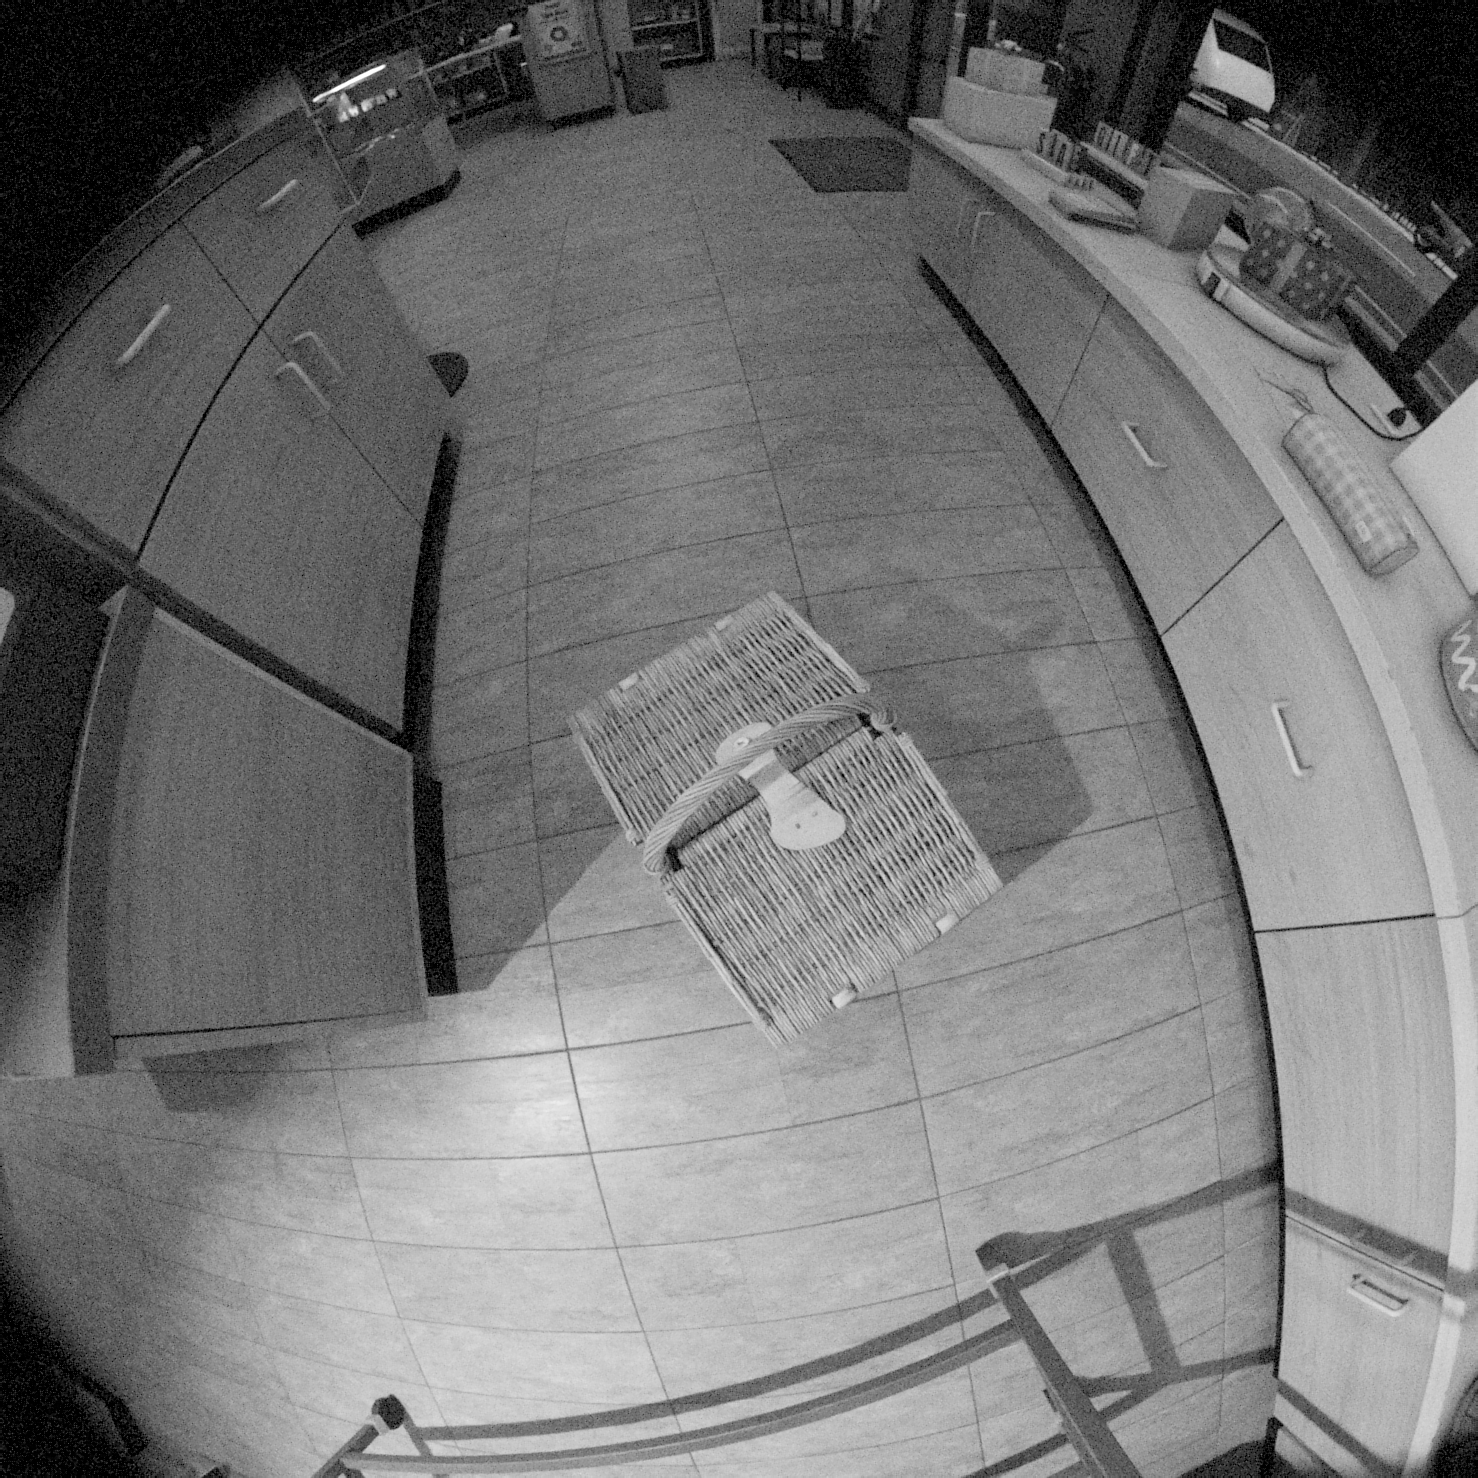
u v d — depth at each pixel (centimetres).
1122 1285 68.7
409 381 77.7
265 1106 74.2
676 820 48.9
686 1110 76.6
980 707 89.2
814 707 48.7
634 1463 61.3
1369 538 40.3
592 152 162.4
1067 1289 69.1
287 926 46.5
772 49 173.0
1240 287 49.8
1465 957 34.3
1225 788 74.6
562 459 102.3
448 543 98.3
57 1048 18.6
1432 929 39.9
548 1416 63.3
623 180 146.2
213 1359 57.9
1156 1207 71.6
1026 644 91.7
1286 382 50.5
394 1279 68.3
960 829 61.6
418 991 68.2
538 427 105.1
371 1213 71.0
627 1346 67.6
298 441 50.5
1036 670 90.7
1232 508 57.6
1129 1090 76.2
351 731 62.8
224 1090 74.3
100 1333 52.3
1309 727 55.5
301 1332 63.4
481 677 91.1
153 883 30.2
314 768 54.7
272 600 49.3
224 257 27.3
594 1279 70.3
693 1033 79.1
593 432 104.0
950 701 89.4
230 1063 75.6
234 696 42.0
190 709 35.9
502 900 83.0
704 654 68.0
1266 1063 76.1
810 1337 68.4
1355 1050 51.4
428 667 91.9
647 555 96.0
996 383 107.4
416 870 75.5
